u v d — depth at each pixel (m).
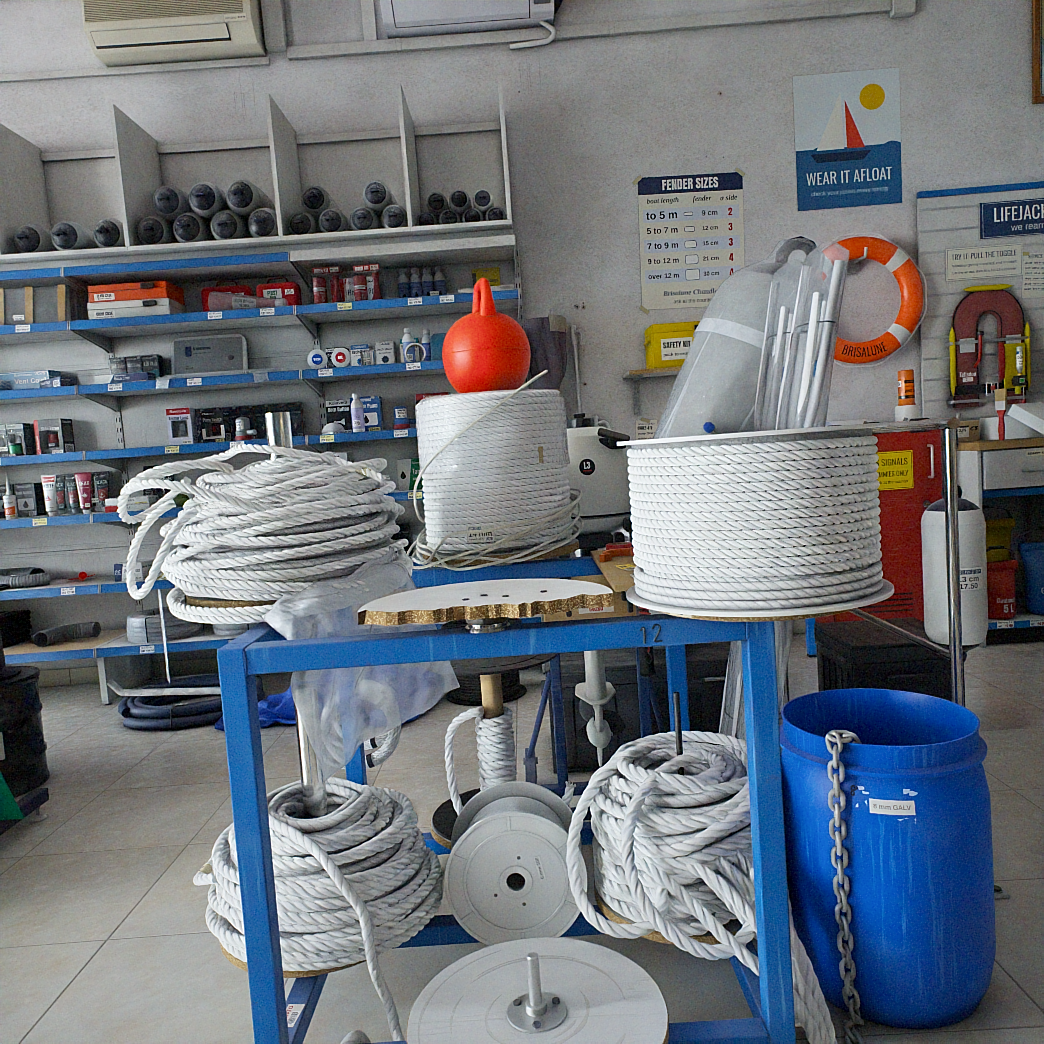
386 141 4.055
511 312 4.082
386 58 4.033
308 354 4.103
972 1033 1.414
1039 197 4.046
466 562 1.754
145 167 3.899
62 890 2.130
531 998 1.272
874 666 2.653
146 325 3.828
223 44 3.903
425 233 3.717
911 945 1.388
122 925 1.942
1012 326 4.059
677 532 1.115
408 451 4.140
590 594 1.209
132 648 3.759
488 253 3.888
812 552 1.060
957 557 1.788
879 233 4.092
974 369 4.075
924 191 4.040
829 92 4.036
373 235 3.690
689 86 4.038
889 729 1.678
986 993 1.509
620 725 2.488
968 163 4.063
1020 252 4.062
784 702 3.064
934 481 3.811
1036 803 2.224
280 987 1.279
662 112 4.048
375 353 4.101
